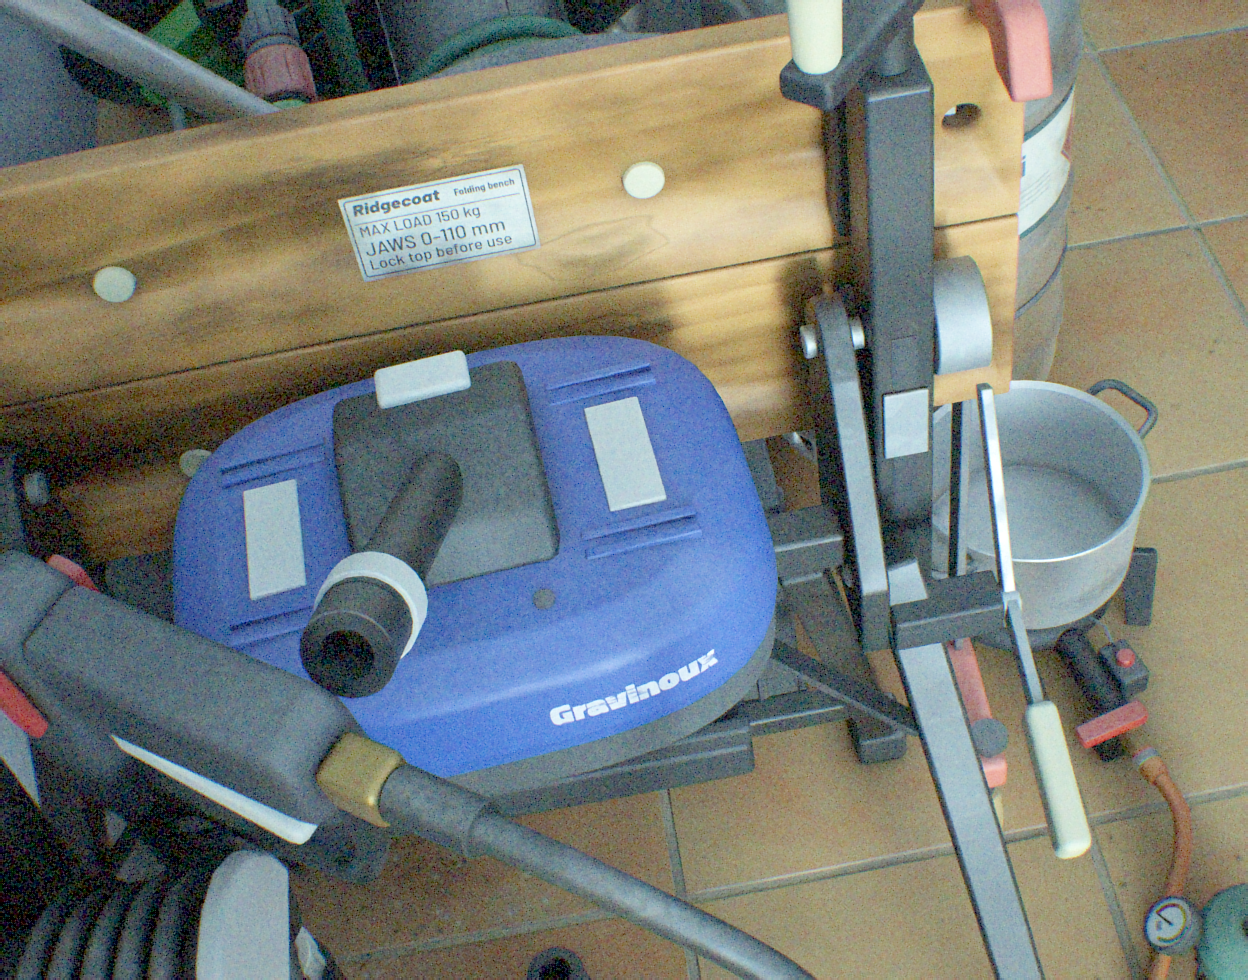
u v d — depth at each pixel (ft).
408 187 2.469
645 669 2.182
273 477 2.397
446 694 2.147
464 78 2.402
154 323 2.598
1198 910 3.755
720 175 2.532
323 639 1.801
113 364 2.648
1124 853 4.194
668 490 2.286
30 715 1.930
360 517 2.210
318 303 2.614
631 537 2.238
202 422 2.768
